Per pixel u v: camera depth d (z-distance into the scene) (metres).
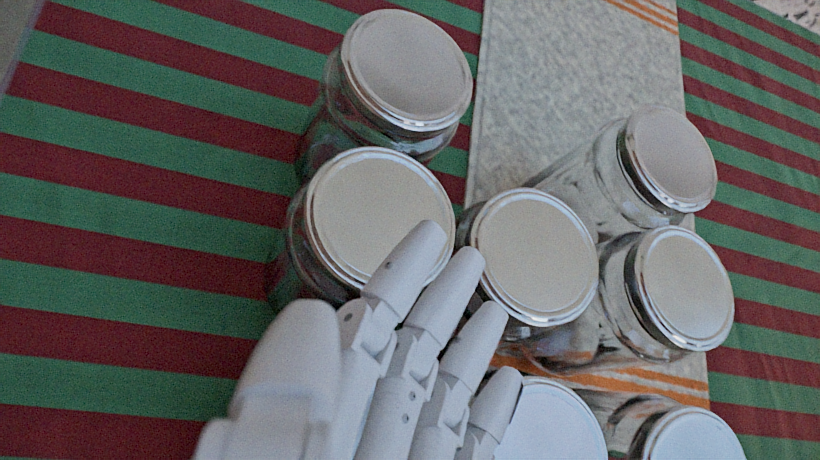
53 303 0.338
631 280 0.322
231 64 0.437
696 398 0.508
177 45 0.424
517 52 0.563
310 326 0.079
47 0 0.396
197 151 0.404
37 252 0.343
